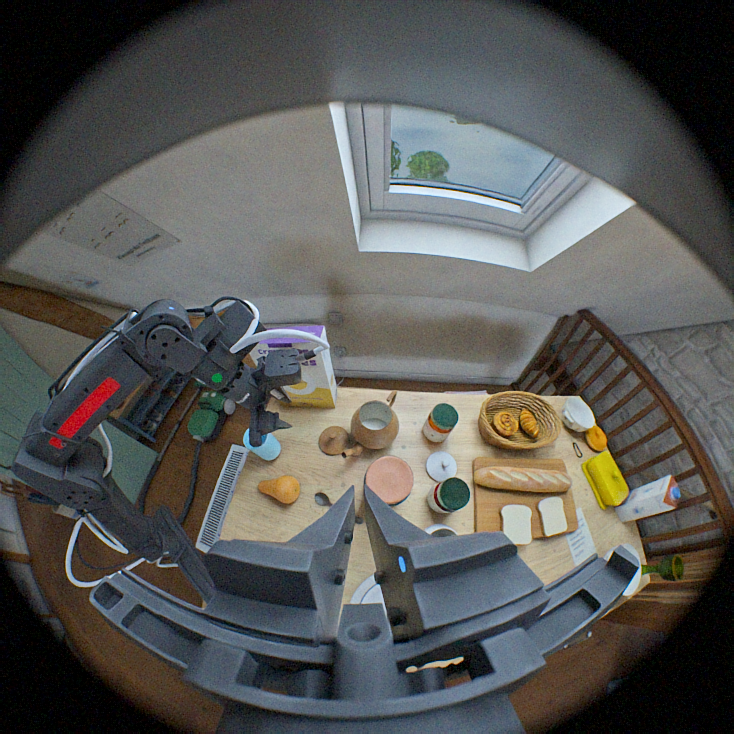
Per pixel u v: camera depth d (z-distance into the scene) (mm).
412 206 565
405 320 1203
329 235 558
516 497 354
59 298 448
